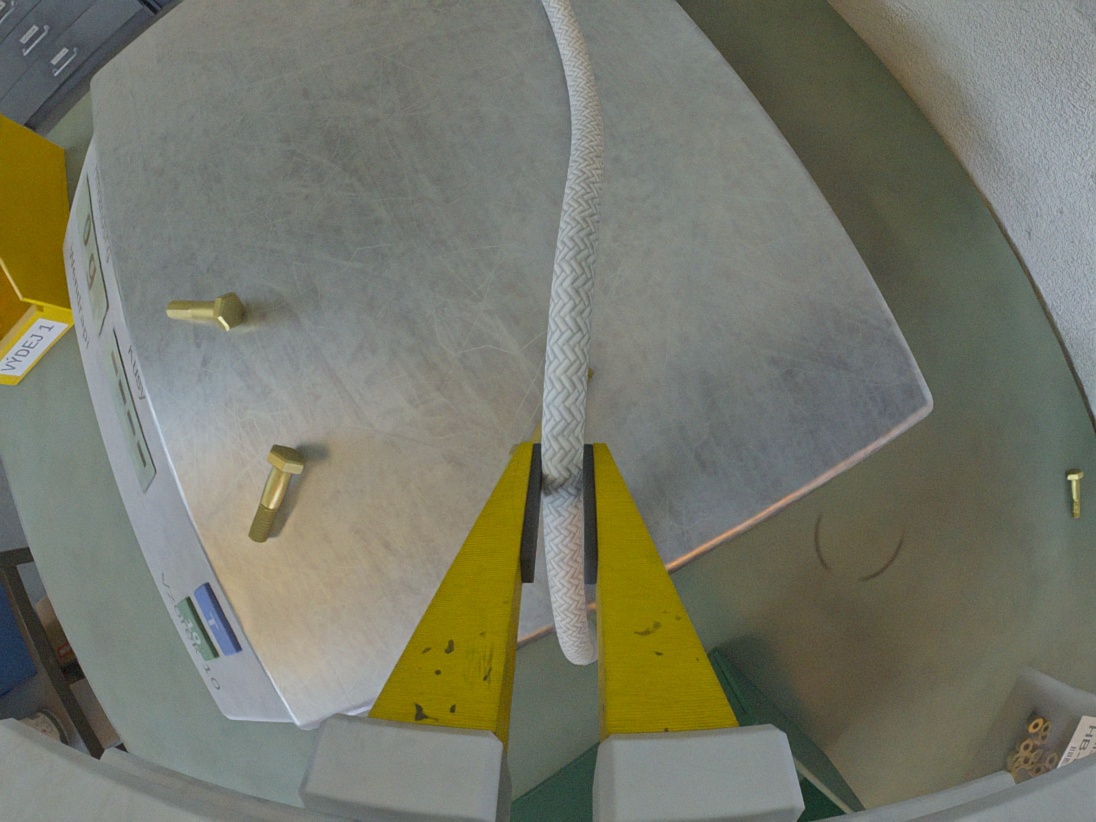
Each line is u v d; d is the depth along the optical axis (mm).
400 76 139
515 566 74
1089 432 219
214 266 139
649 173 133
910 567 223
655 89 135
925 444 226
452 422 132
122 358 176
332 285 136
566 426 92
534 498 91
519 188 135
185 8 148
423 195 136
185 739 237
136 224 142
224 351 137
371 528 132
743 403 129
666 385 130
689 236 132
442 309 134
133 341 140
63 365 255
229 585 133
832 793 147
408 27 140
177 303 133
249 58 143
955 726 215
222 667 181
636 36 136
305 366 135
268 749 234
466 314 134
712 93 134
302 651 131
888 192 234
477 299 134
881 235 233
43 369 256
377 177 137
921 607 221
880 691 220
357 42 141
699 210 132
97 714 839
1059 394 222
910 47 221
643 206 133
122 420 185
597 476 95
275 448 126
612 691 55
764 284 130
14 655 610
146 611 242
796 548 227
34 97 1159
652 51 135
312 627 131
